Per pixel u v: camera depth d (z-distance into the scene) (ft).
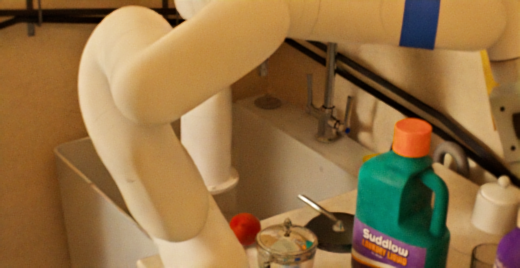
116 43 3.472
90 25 7.660
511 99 3.972
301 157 7.885
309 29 3.607
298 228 5.431
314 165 7.767
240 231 5.734
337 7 3.581
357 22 3.594
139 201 3.784
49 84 7.651
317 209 6.078
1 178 7.718
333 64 7.636
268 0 3.308
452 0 3.552
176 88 3.333
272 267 5.323
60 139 7.894
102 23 3.685
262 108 8.398
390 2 3.538
